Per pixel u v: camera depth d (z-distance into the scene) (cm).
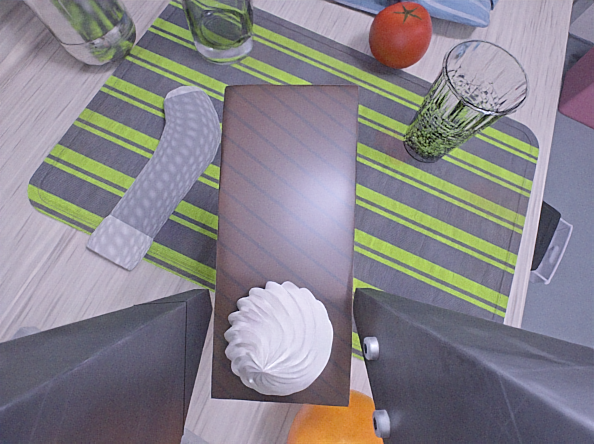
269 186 11.4
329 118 11.4
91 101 29.5
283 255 11.3
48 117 29.0
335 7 36.6
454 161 31.9
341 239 11.3
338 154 11.4
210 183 28.5
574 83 148.1
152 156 27.5
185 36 32.8
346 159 11.3
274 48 33.5
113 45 28.3
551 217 104.3
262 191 11.4
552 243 132.1
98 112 29.3
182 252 26.5
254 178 11.5
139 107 29.9
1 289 24.5
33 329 23.3
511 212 31.0
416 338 6.0
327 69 33.5
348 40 35.3
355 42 35.4
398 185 30.5
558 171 142.9
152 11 33.7
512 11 39.7
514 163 32.6
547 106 35.8
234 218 11.5
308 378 9.4
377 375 8.4
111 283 25.5
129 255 24.7
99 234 24.9
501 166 32.4
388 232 29.0
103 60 29.1
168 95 29.2
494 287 28.6
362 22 36.3
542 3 40.8
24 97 29.3
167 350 6.9
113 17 27.1
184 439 21.7
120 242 24.8
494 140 33.2
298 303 9.9
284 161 11.4
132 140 28.9
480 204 30.8
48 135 28.5
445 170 31.5
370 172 30.5
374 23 31.1
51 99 29.5
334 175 11.3
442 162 31.7
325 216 11.3
